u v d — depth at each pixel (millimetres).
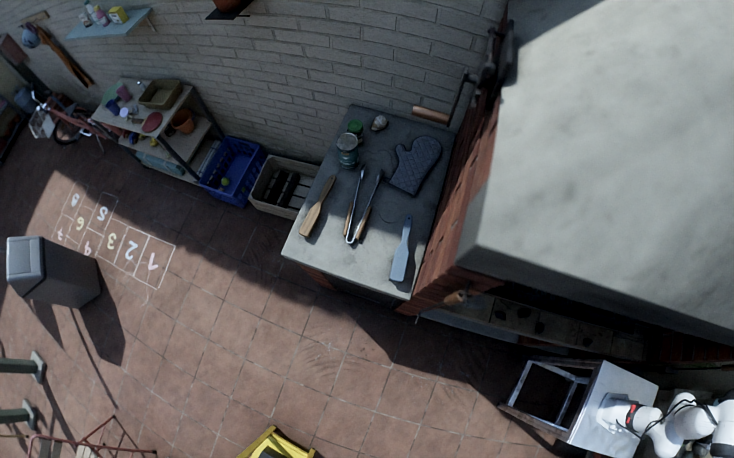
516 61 519
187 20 1103
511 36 497
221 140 2252
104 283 1923
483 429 1568
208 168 2016
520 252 395
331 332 1830
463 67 968
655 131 251
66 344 1708
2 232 2095
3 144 2426
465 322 1769
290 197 2145
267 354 1775
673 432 520
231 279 1955
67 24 1220
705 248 275
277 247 2036
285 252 1118
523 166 404
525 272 446
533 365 1705
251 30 1098
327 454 1536
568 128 364
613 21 350
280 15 991
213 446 1524
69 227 2108
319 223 1159
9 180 2377
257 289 1931
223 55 1294
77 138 2129
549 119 398
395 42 972
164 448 1483
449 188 989
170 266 1985
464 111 1166
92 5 955
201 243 2050
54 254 1496
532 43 502
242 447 1535
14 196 2276
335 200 1192
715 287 296
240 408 1637
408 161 1221
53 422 1415
